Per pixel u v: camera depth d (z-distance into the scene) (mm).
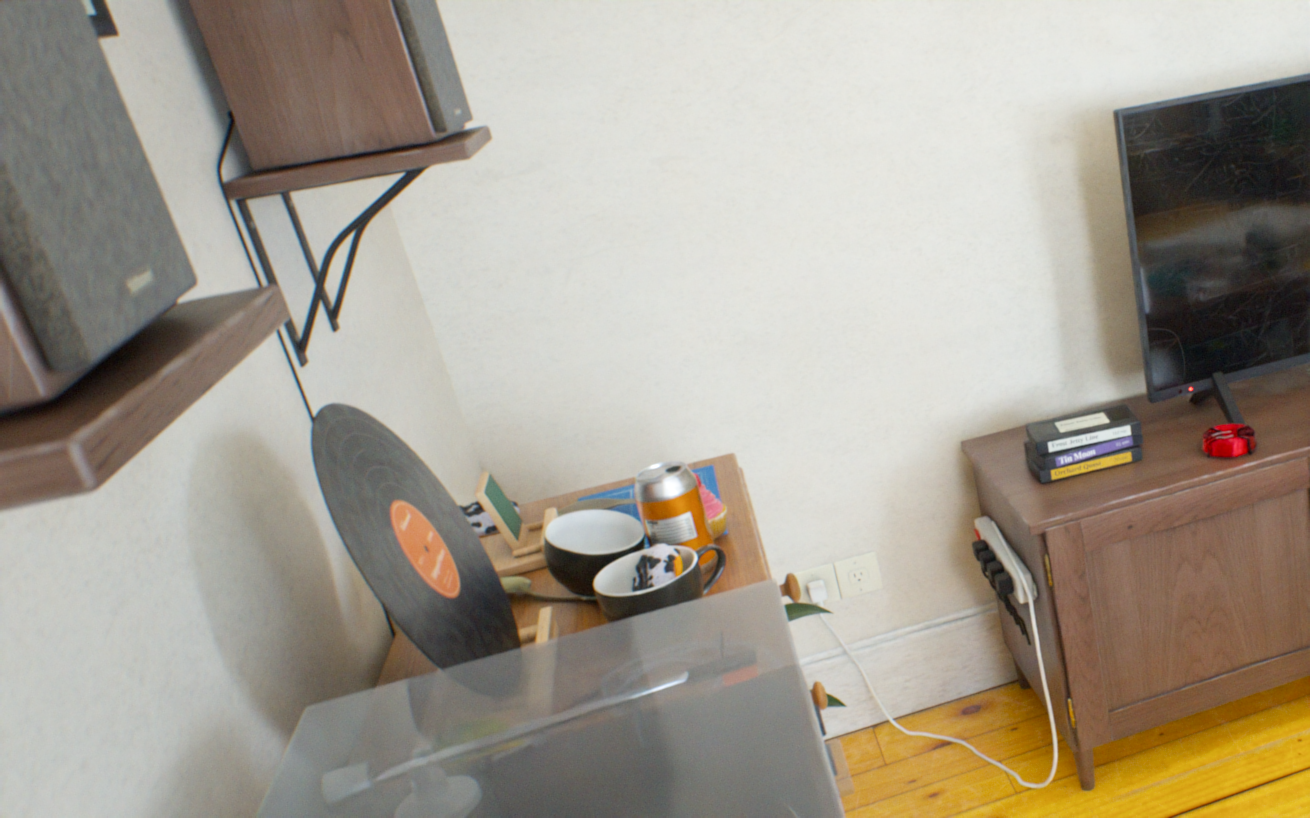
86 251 413
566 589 1331
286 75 1213
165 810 798
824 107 2065
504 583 1311
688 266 2072
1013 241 2249
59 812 688
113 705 770
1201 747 2232
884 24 2055
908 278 2205
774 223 2097
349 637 1223
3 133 376
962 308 2257
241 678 959
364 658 1251
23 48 409
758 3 1980
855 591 2356
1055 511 1956
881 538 2347
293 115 1225
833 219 2128
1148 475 2038
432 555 1084
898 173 2141
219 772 884
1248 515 2060
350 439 1047
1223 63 2278
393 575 983
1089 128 2231
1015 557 2116
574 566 1252
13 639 687
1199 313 2149
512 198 1949
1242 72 2296
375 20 1217
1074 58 2181
